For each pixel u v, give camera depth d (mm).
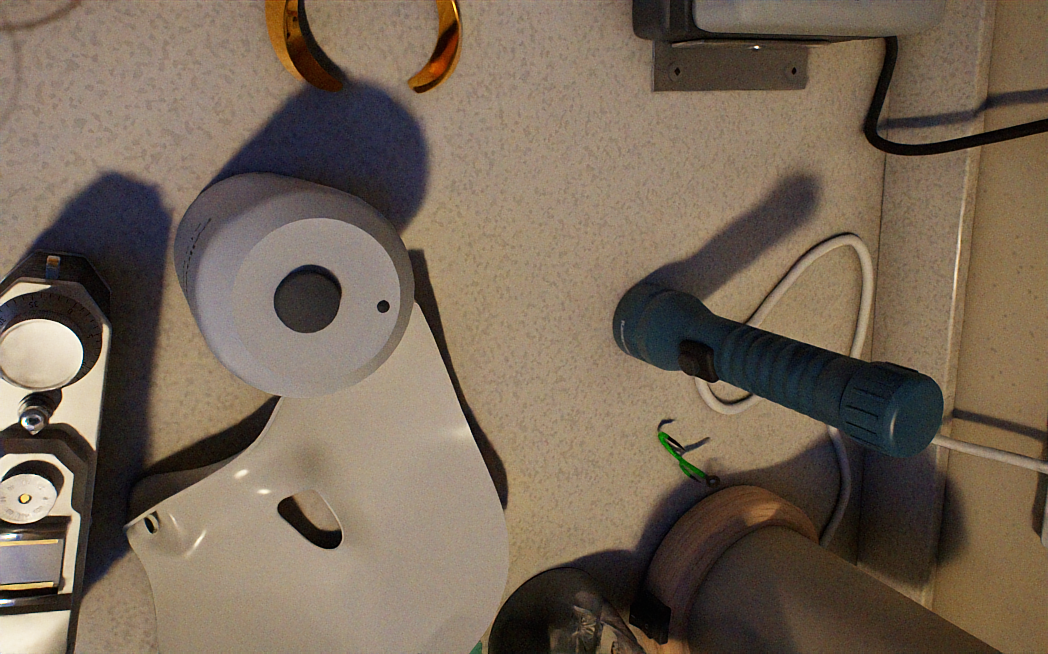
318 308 200
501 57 307
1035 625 419
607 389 372
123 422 268
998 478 421
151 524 281
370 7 278
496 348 336
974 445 403
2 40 228
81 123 242
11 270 242
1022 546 417
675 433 401
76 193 246
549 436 361
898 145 392
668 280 376
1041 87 365
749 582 375
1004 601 432
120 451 270
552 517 373
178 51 251
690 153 365
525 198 327
